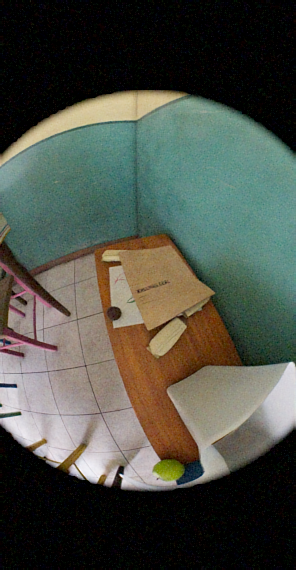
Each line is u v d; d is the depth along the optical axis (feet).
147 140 1.148
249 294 0.815
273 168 0.248
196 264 1.442
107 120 0.828
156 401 0.780
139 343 1.031
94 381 1.944
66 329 2.435
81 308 2.713
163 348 0.935
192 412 0.332
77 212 2.433
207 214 0.978
